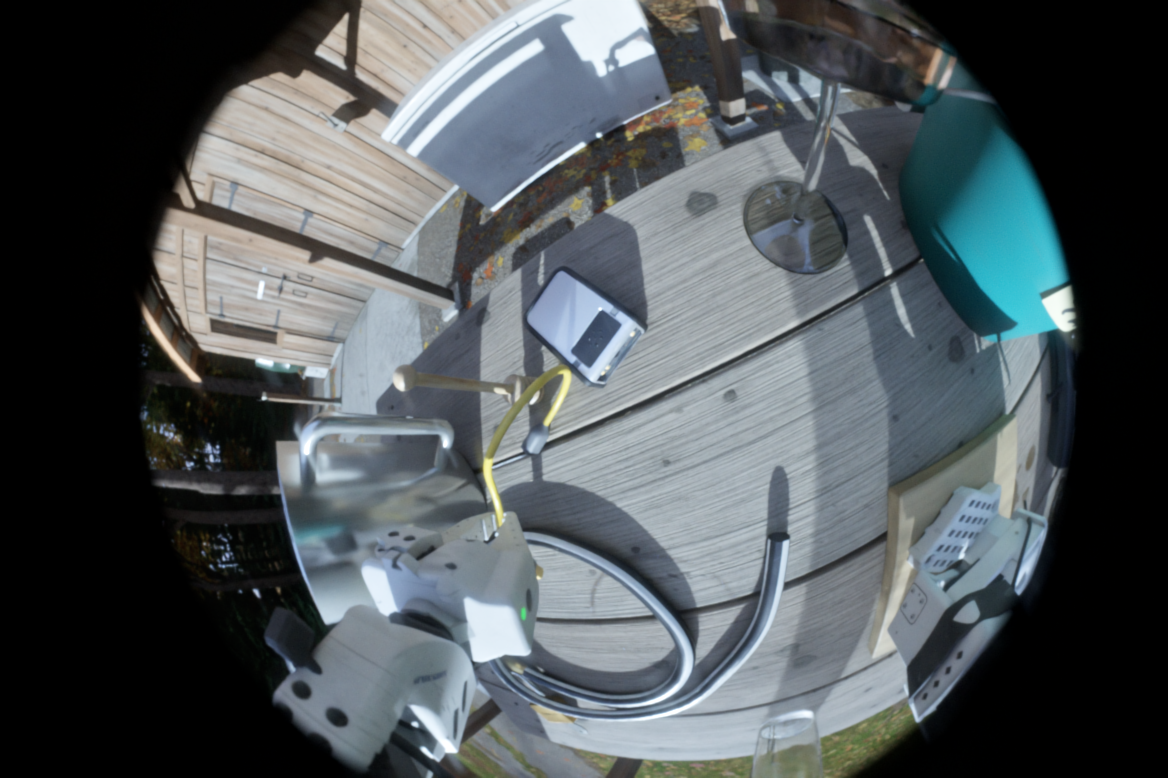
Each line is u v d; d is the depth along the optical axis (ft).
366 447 0.513
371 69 1.721
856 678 0.214
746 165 0.515
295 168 2.245
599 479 0.583
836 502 0.386
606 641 0.523
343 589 0.256
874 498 0.350
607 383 0.599
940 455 0.283
